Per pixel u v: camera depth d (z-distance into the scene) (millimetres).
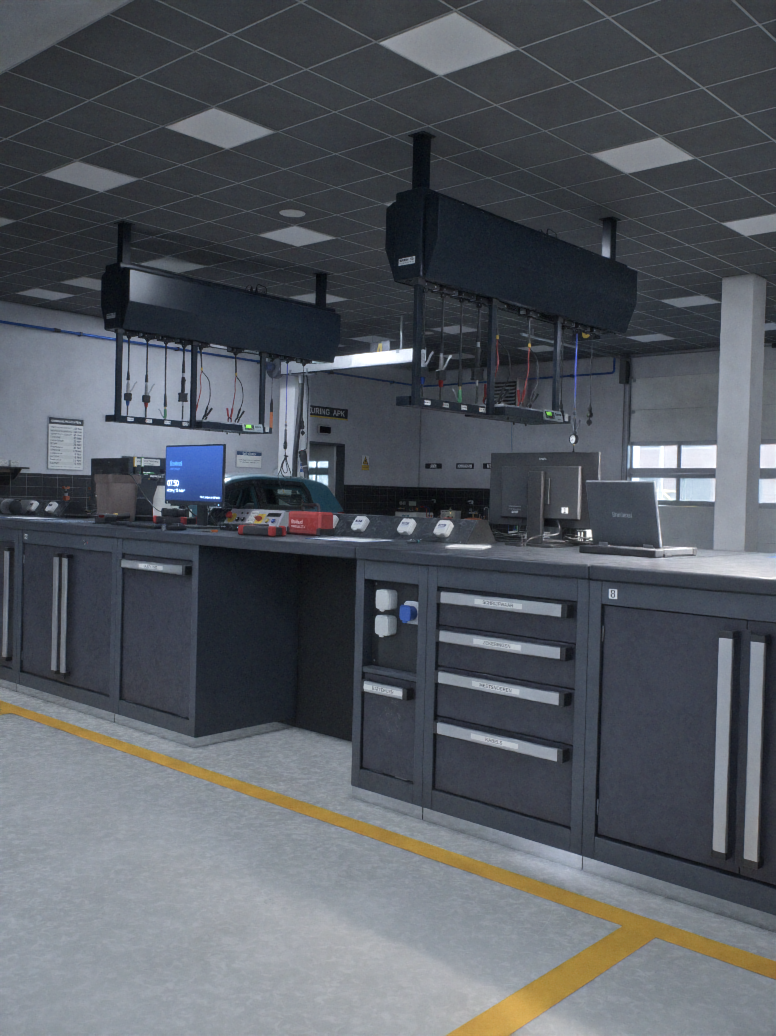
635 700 3086
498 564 3411
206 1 5405
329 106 6817
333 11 5477
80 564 5290
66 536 5367
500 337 16418
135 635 4939
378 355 14852
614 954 2623
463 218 7306
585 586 3193
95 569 5190
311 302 13787
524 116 6904
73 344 15184
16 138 7620
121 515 5697
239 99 6739
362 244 10549
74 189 8881
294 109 6887
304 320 11490
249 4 5425
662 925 2811
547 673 3304
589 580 3184
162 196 9017
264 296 11193
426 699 3644
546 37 5718
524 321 14877
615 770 3132
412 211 7212
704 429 16927
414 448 21209
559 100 6613
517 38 5740
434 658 3619
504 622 3423
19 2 5252
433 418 21083
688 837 2967
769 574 2930
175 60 6151
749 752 2801
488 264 7594
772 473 16144
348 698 4812
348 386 19655
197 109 6936
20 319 14540
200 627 4596
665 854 3029
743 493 11465
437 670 3577
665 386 17414
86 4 5055
